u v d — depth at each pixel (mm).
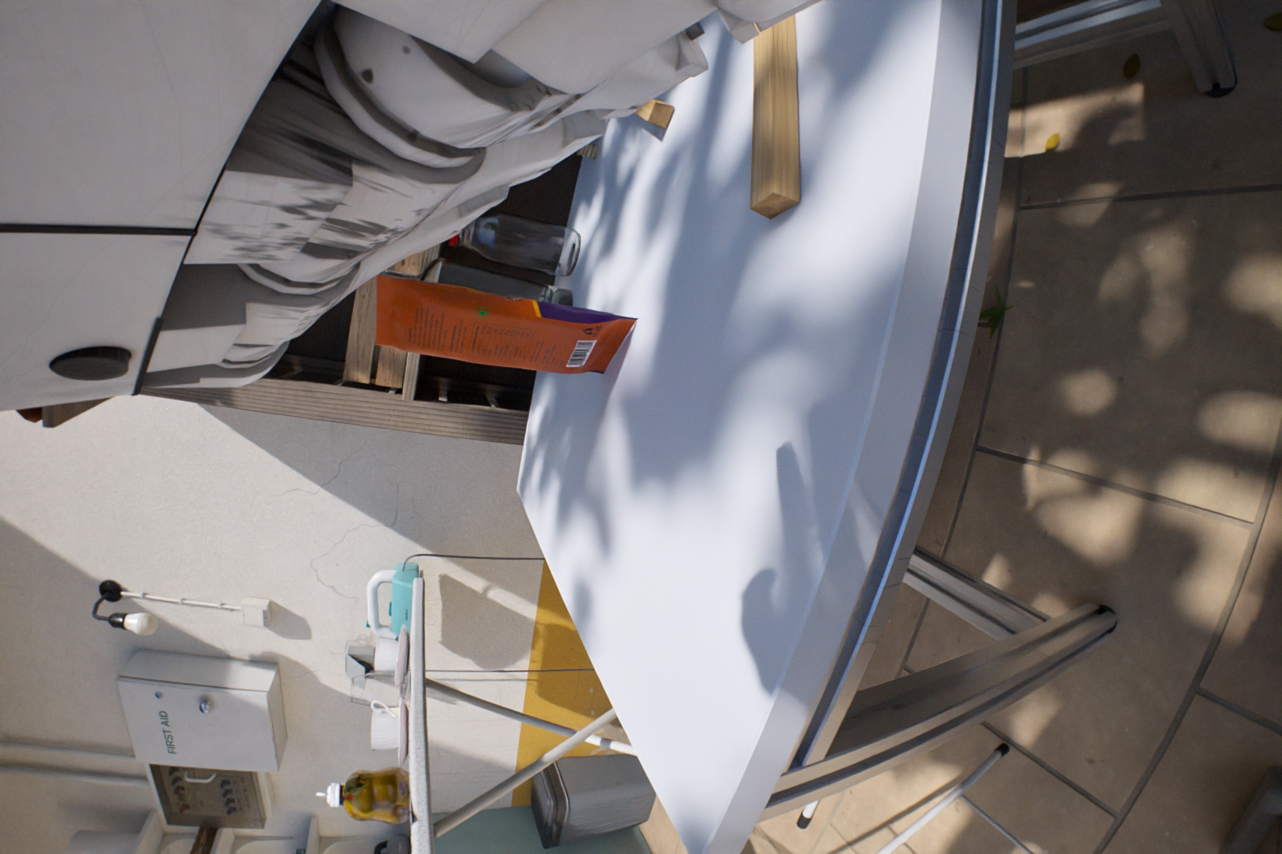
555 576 506
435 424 828
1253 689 347
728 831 212
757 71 241
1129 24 403
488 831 1461
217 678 1031
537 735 1585
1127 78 537
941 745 718
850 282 189
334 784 641
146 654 992
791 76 229
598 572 396
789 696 197
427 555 1234
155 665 972
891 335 170
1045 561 636
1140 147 531
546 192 1262
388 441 1232
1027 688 383
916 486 213
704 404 282
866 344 178
